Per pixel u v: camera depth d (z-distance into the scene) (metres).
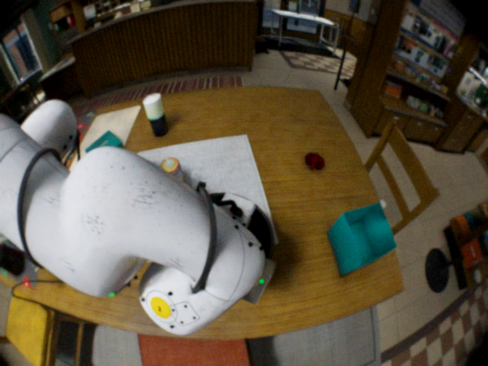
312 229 0.486
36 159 0.084
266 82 2.343
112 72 2.153
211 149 0.630
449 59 1.066
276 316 0.374
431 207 1.339
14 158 0.071
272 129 0.684
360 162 0.610
